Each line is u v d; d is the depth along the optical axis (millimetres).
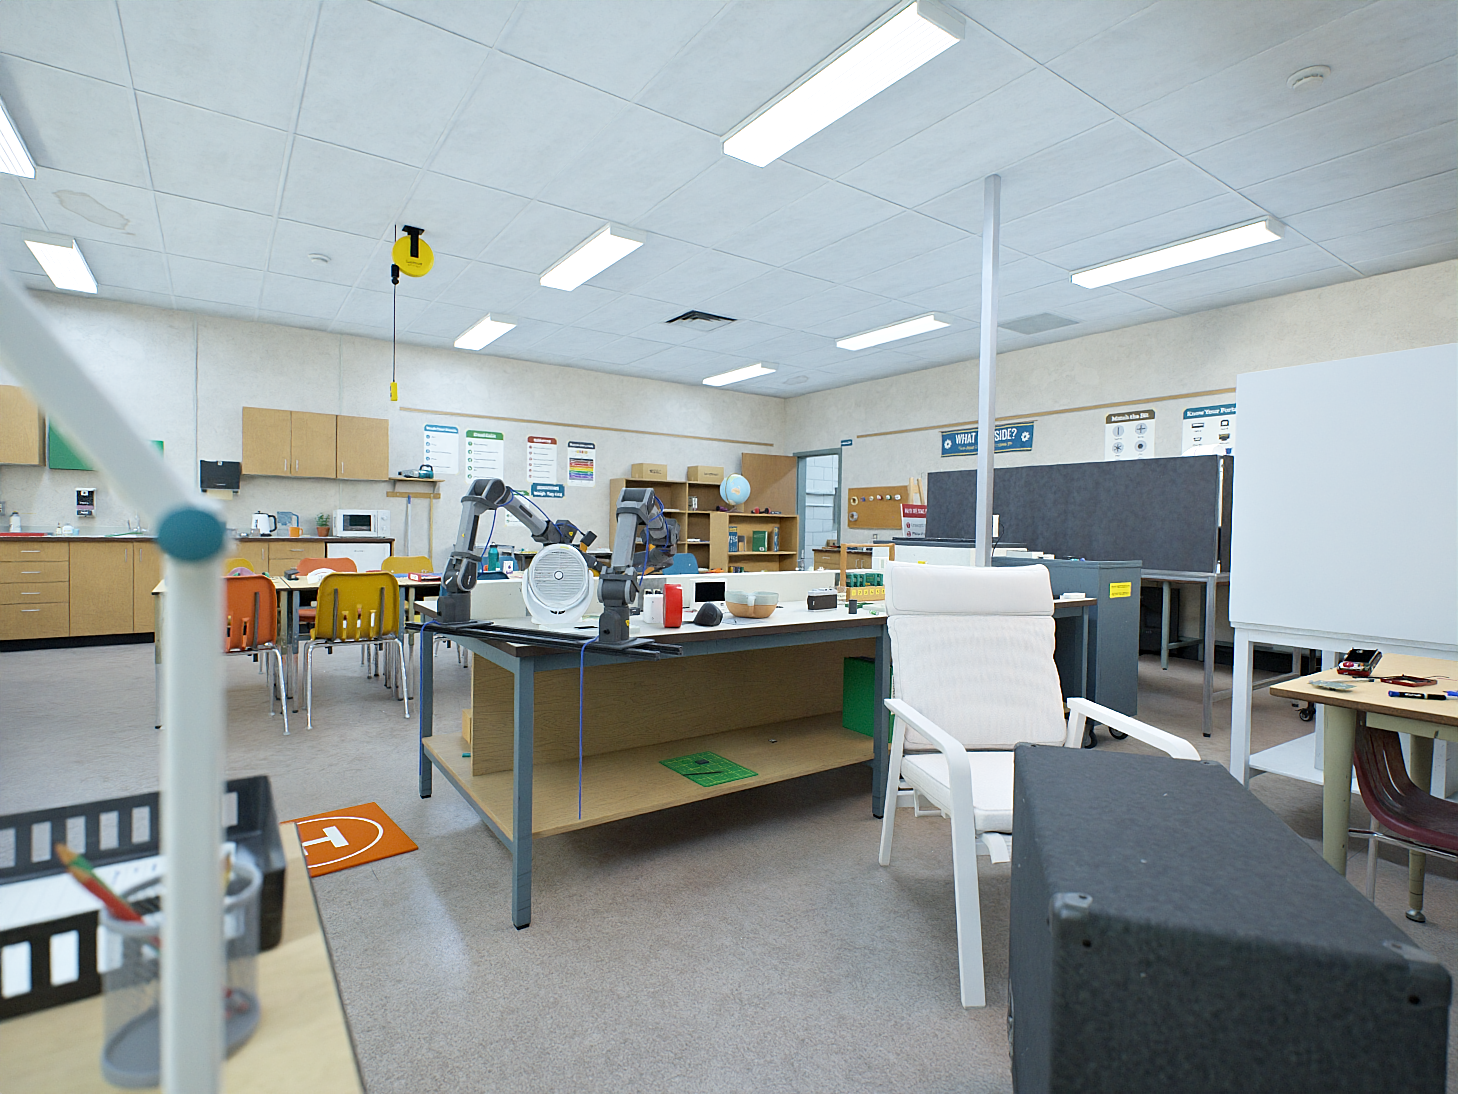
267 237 4895
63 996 499
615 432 9193
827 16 2686
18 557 5671
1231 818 1075
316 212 4483
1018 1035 1202
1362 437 2369
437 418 7971
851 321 6651
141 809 2683
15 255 5312
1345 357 5396
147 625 6133
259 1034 477
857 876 2260
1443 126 3340
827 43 2836
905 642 2314
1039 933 945
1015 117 3325
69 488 6271
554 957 1812
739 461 10301
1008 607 2374
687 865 2314
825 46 2854
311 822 2569
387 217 4539
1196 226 4468
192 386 6736
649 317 6634
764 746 2781
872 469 9297
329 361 7364
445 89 3183
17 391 5841
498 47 2887
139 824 2552
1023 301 5985
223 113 3400
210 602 305
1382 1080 723
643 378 9387
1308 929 775
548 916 2000
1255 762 2705
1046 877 899
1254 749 3666
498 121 3427
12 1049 460
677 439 9712
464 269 5439
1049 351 7318
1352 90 3081
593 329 7078
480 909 2031
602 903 2074
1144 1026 787
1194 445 6229
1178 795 1165
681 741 2827
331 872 2225
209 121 3474
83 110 3394
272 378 7091
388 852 2347
